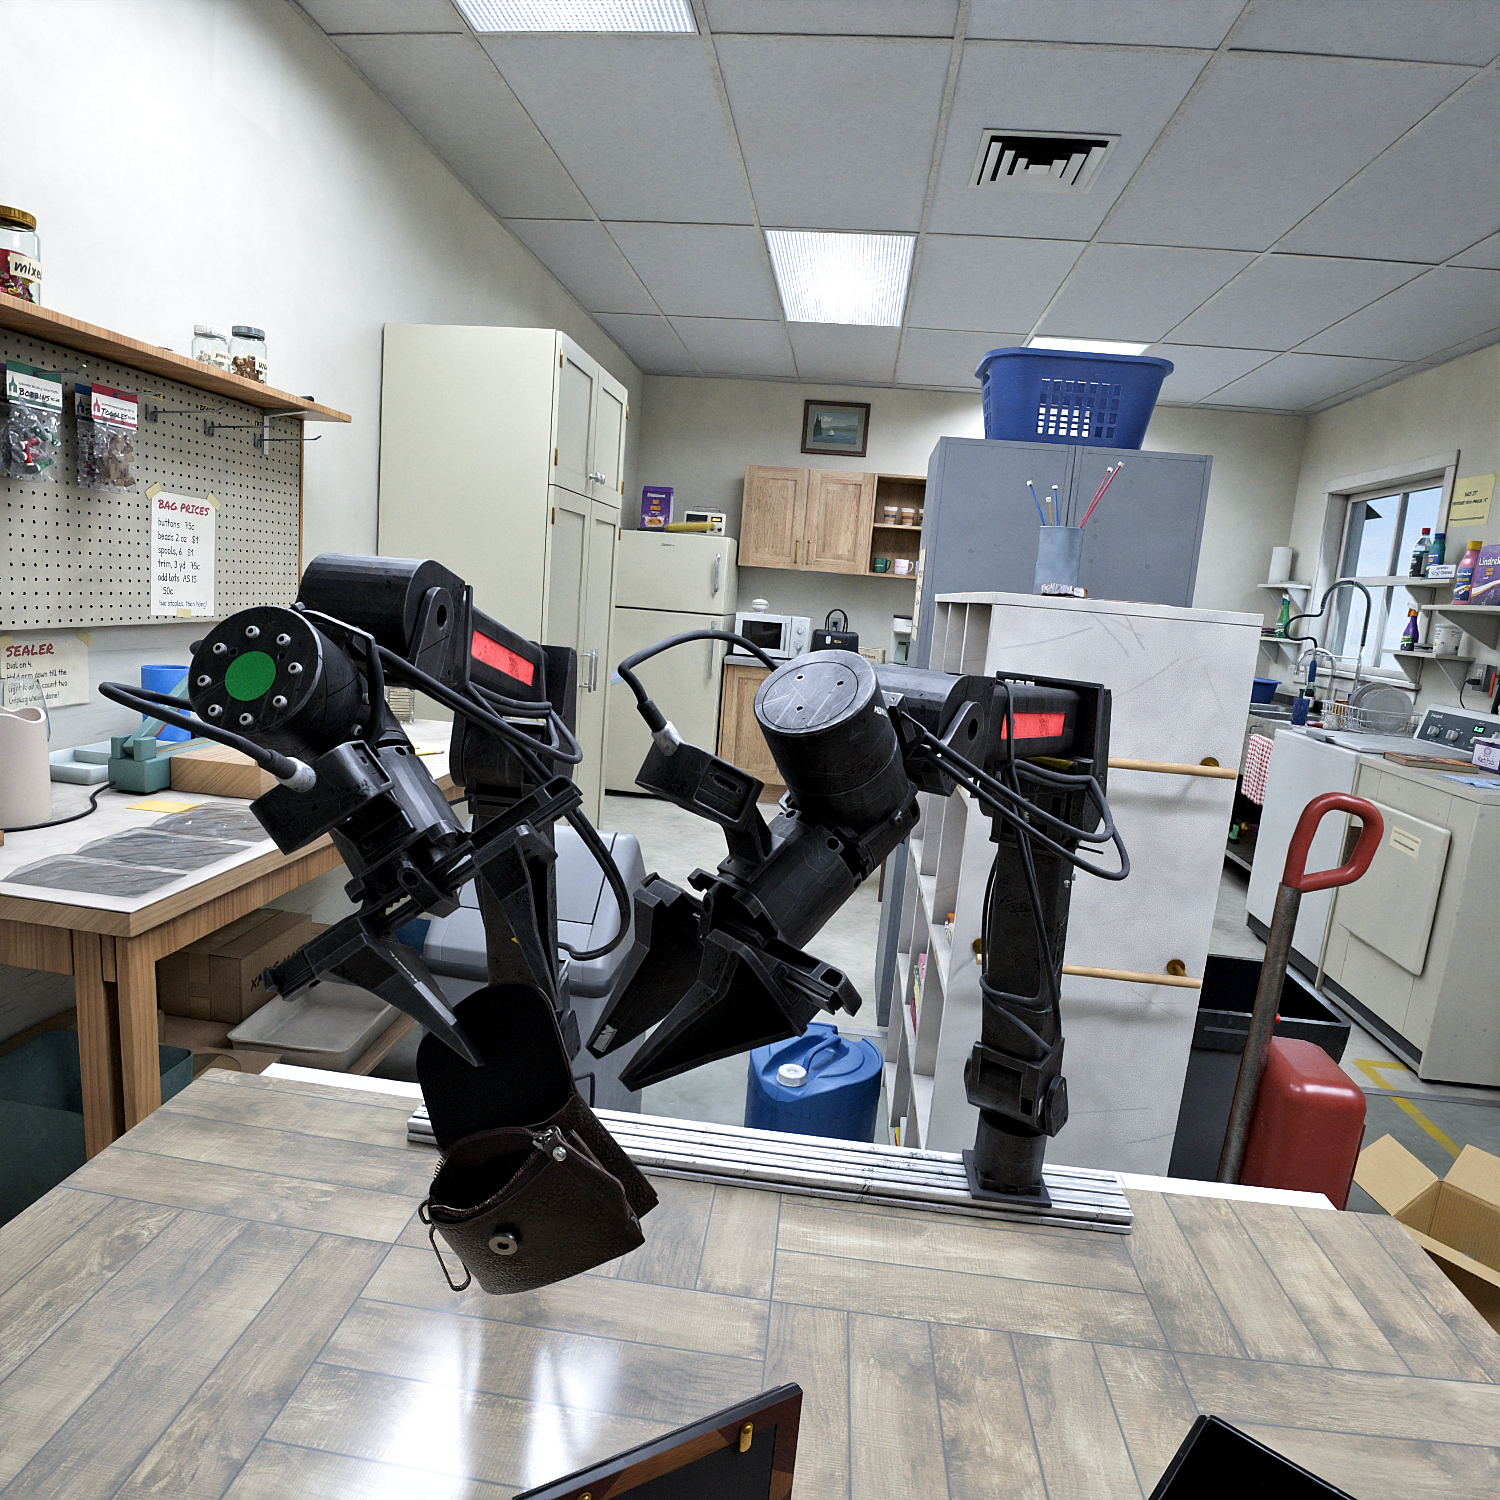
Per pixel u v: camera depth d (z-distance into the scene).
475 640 0.581
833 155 2.811
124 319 1.816
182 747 1.682
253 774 1.591
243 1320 0.639
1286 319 3.911
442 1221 0.412
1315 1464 0.586
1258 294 3.651
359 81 2.525
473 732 0.722
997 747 0.582
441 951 1.664
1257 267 3.376
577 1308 0.680
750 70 2.371
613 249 3.782
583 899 1.695
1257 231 3.065
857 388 5.916
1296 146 2.488
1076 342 4.536
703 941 0.458
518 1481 0.540
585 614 3.264
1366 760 3.251
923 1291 0.725
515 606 2.866
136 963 1.125
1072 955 1.451
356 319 2.654
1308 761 3.671
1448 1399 0.642
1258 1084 1.466
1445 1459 0.592
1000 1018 0.778
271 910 2.317
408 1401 0.588
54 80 1.586
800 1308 0.698
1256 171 2.655
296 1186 0.786
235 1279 0.675
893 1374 0.642
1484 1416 0.628
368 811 0.428
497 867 0.430
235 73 2.039
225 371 1.886
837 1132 1.846
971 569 2.686
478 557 2.856
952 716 0.511
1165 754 1.388
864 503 5.708
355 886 0.427
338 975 0.418
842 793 0.455
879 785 0.459
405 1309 0.664
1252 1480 0.507
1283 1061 1.452
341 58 2.423
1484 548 3.534
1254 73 2.172
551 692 0.725
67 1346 0.600
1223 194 2.823
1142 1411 0.622
